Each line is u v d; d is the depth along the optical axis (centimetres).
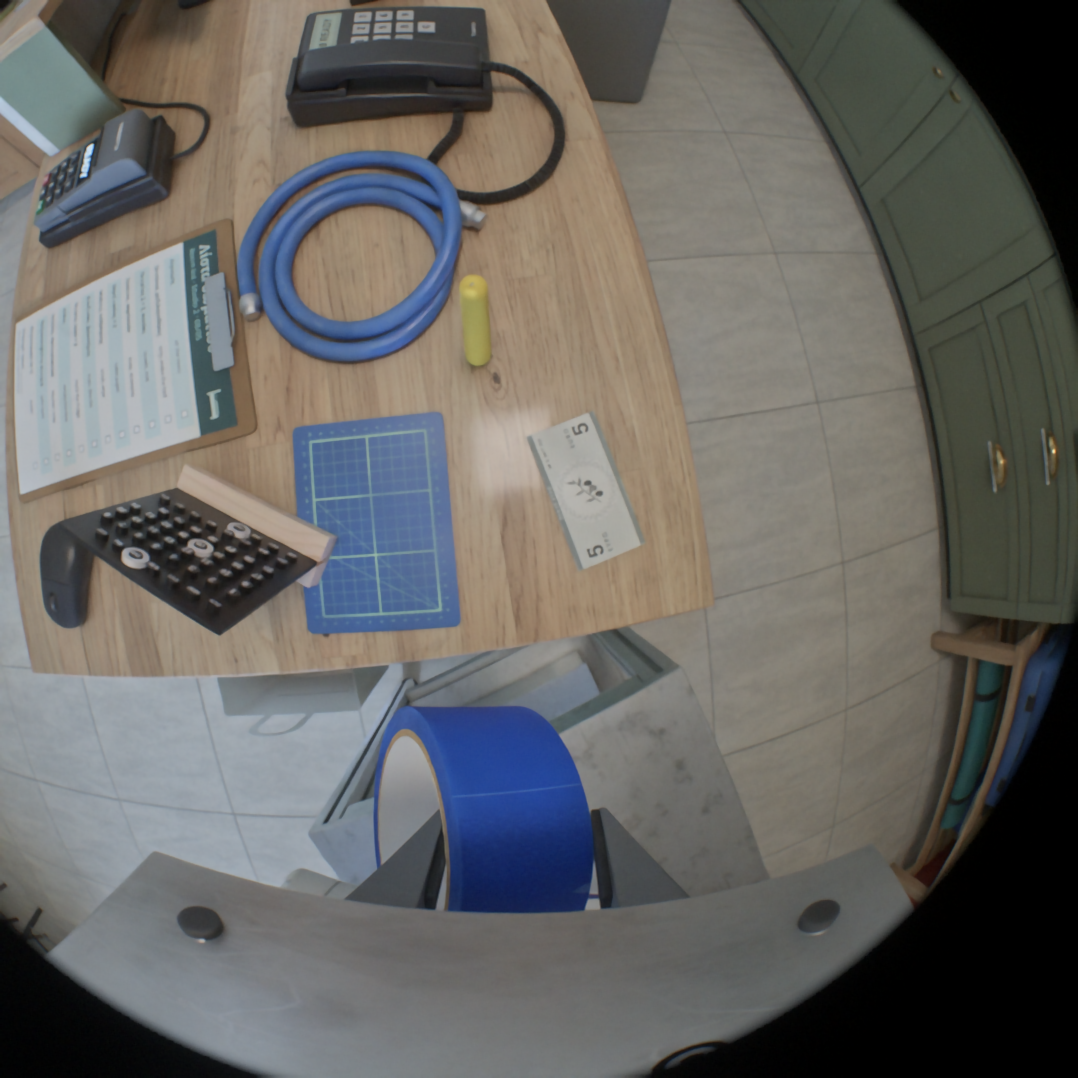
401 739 13.5
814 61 106.3
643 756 51.5
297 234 49.1
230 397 49.0
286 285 48.5
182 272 50.6
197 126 53.2
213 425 48.8
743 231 124.1
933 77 56.8
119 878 117.2
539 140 50.1
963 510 98.4
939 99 60.6
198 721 121.0
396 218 50.1
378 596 46.7
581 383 47.5
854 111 101.5
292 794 117.9
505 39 51.8
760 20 120.6
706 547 45.5
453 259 46.1
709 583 45.2
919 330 107.1
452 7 49.7
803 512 116.9
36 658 48.4
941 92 57.6
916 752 106.2
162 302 50.5
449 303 48.9
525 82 48.6
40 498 50.0
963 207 73.6
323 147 51.5
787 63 127.5
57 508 49.7
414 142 50.8
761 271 122.8
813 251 122.5
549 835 9.6
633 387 47.2
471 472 47.4
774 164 125.5
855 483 116.4
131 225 52.3
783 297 121.9
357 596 46.8
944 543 112.4
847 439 117.6
